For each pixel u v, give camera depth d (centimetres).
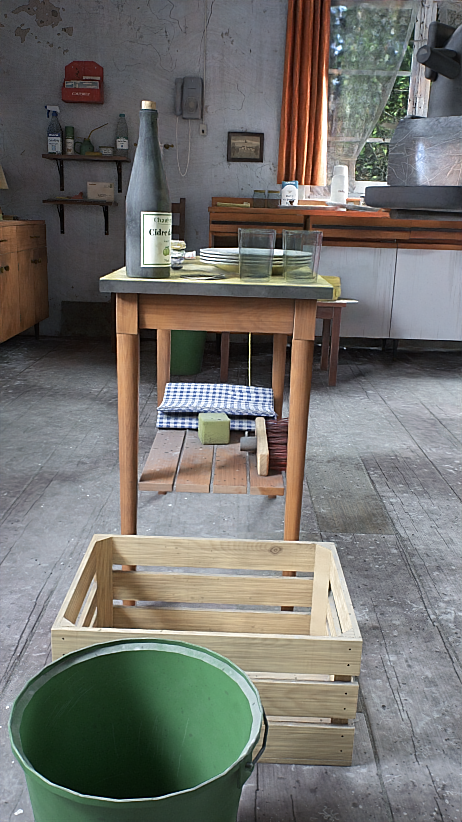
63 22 437.8
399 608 162.5
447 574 179.0
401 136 51.6
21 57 443.3
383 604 164.0
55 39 440.4
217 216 414.3
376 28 457.1
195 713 98.0
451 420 316.2
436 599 166.9
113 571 143.8
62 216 466.4
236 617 145.5
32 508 209.7
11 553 182.1
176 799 72.9
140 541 141.6
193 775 98.9
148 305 138.2
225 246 465.6
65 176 460.7
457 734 123.4
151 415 308.7
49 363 404.9
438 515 214.5
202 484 147.3
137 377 141.6
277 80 444.3
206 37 438.8
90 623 139.5
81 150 448.0
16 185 462.5
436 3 457.0
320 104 442.6
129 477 146.6
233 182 460.1
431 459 263.9
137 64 443.1
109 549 141.7
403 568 181.0
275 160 456.2
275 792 109.6
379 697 132.2
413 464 258.3
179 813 74.9
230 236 464.0
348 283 422.8
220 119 450.6
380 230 385.5
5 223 383.2
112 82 446.0
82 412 310.3
